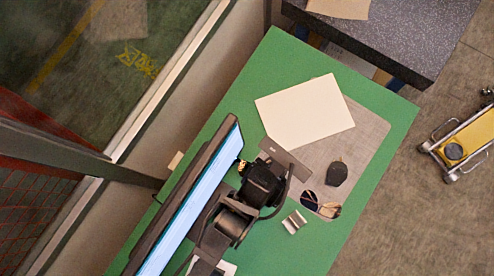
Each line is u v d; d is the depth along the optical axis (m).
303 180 0.737
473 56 2.116
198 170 0.831
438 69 1.221
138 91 2.116
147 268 0.871
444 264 1.889
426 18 1.259
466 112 2.050
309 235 1.198
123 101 2.105
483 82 2.083
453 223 1.930
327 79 1.291
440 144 1.948
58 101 2.114
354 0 1.276
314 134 1.252
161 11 2.217
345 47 1.333
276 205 0.849
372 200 1.963
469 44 2.132
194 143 1.269
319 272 1.174
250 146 1.262
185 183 0.826
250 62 1.325
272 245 1.194
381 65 1.303
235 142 0.996
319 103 1.274
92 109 2.100
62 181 1.216
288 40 1.340
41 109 2.106
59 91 2.126
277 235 1.200
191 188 0.829
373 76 1.825
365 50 1.276
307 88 1.286
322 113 1.266
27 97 2.123
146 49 2.168
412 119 1.270
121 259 1.195
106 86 2.126
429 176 1.982
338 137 1.260
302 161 1.246
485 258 1.891
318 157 1.248
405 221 1.937
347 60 1.844
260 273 1.177
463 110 2.052
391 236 1.923
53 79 2.142
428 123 2.042
